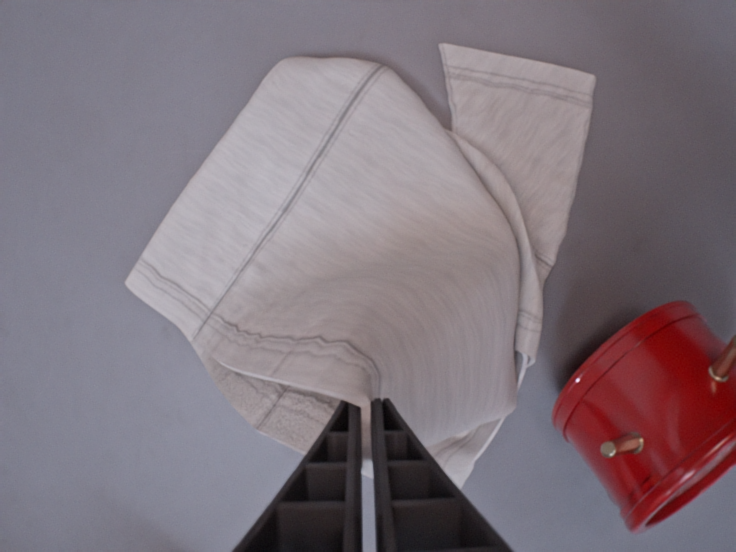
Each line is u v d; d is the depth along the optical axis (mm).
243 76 304
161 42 305
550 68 289
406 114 275
